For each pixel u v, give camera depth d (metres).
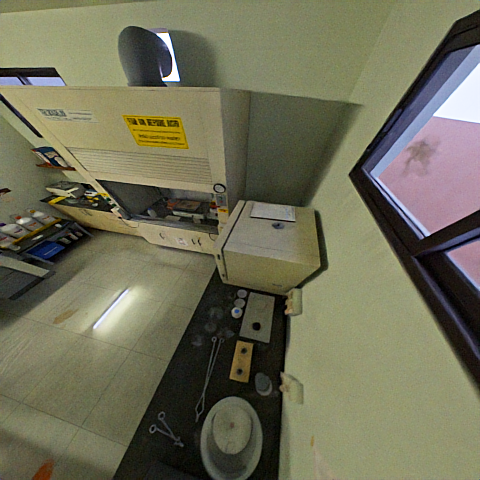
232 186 1.392
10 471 1.097
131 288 2.131
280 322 1.192
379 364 0.375
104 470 1.105
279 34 0.957
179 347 1.066
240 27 0.966
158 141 1.030
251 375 0.965
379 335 0.395
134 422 1.267
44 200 2.369
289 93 1.171
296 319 1.016
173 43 1.083
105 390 1.401
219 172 1.131
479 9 0.361
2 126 1.910
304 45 0.971
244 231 0.932
